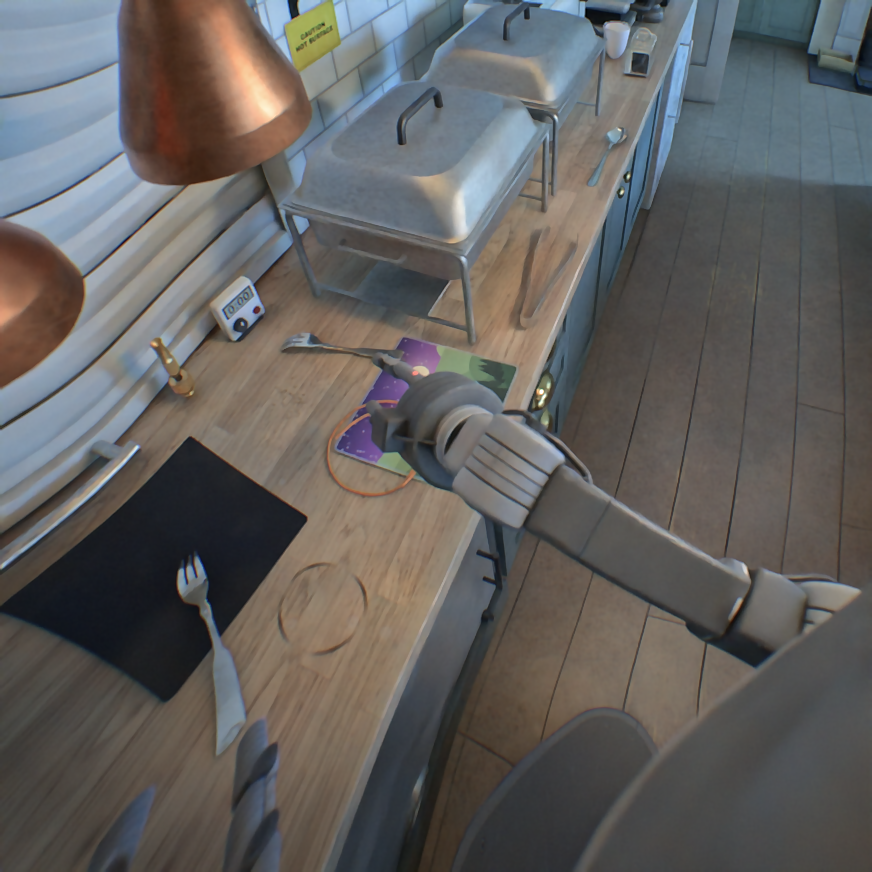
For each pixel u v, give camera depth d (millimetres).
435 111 907
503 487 424
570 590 1428
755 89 3539
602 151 1321
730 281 2280
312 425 787
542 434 469
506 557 1236
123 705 557
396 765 808
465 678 1137
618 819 174
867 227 2547
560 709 1207
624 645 1317
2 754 560
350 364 867
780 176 2833
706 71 3254
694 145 3037
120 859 408
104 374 719
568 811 937
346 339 902
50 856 523
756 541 1517
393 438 508
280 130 468
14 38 593
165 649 574
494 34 1143
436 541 674
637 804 154
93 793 533
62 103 621
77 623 600
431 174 778
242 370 852
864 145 3081
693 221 2560
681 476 1672
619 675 1261
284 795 508
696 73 3279
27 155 610
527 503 430
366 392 827
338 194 800
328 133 1218
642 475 1675
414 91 957
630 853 115
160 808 519
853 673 78
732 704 159
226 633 579
